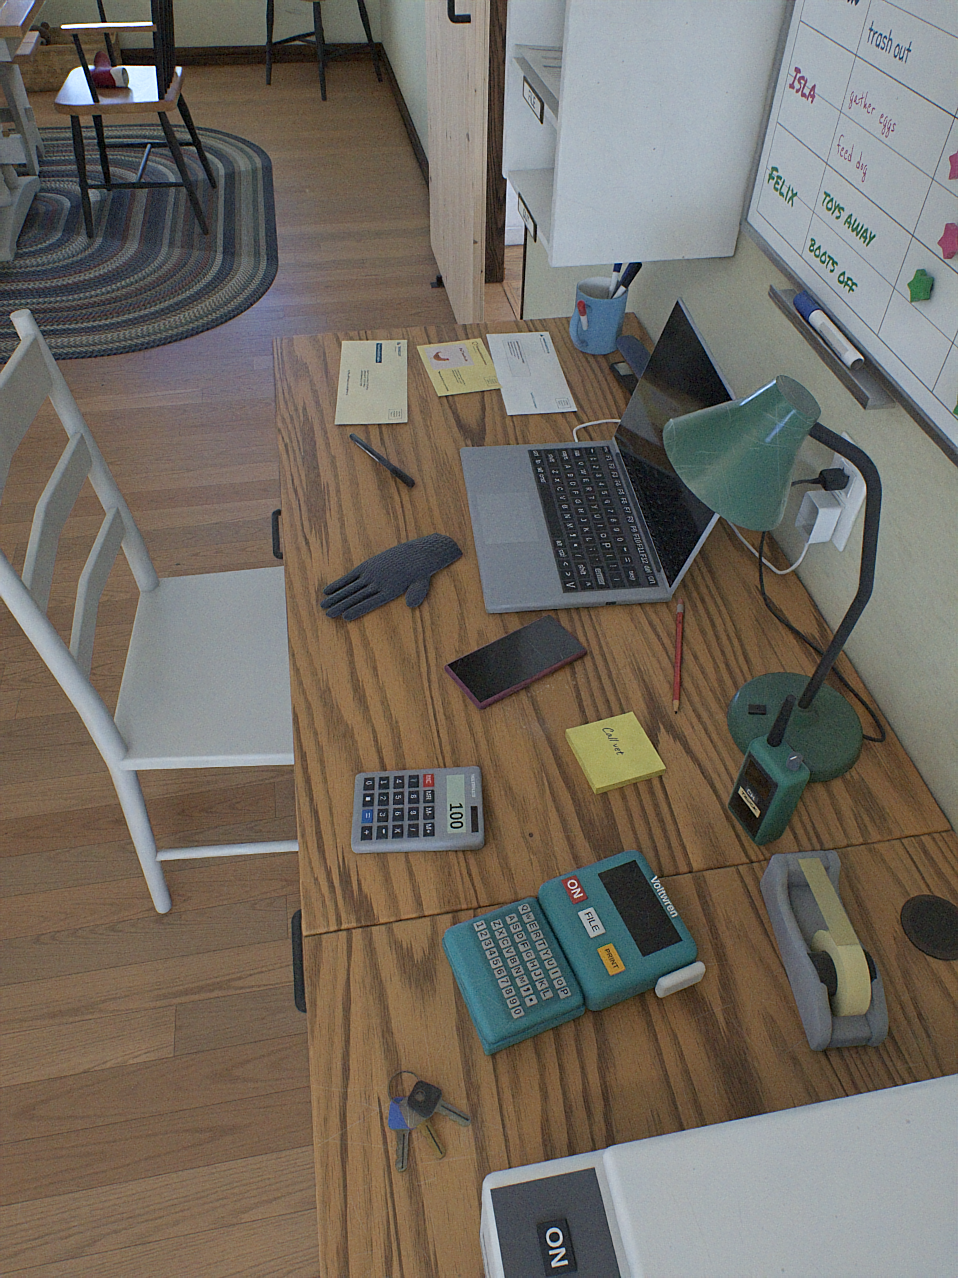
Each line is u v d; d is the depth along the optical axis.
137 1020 1.481
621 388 1.415
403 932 0.794
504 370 1.439
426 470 1.257
